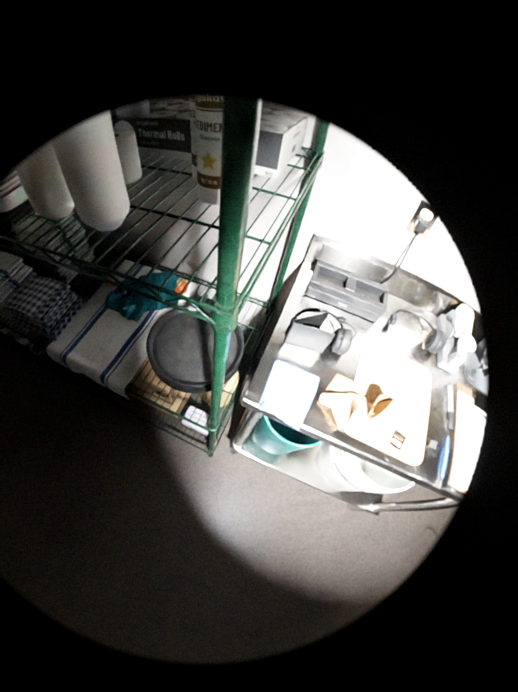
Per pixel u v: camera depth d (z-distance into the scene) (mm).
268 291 1079
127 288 346
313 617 1052
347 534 1227
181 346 898
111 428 1500
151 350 885
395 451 548
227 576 1160
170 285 1103
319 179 632
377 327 711
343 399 586
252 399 615
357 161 540
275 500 1317
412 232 610
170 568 1178
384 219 631
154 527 1264
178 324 941
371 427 575
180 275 1141
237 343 901
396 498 1294
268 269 984
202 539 1239
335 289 696
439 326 695
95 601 1098
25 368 1690
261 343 1291
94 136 237
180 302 1064
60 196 346
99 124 228
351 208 655
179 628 1050
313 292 740
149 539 1238
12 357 1733
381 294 714
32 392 1608
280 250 889
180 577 1159
